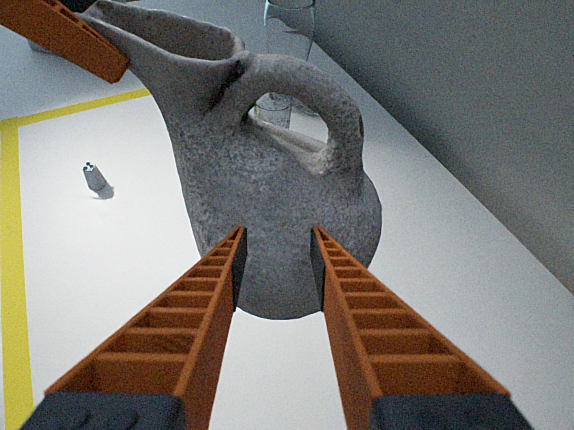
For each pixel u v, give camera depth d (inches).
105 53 6.27
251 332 19.06
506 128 23.61
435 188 26.25
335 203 7.55
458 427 2.13
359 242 7.79
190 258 21.64
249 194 7.35
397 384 2.83
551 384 18.04
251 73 6.47
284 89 6.53
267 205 7.33
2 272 20.39
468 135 26.65
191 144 7.22
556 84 19.85
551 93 20.26
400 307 3.68
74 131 28.17
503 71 22.52
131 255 21.55
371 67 34.45
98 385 2.83
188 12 42.10
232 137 7.33
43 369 17.33
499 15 21.54
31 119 28.83
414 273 21.76
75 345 18.13
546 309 20.66
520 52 21.13
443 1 24.83
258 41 38.44
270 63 6.34
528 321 20.15
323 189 7.56
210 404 3.33
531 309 20.62
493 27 22.15
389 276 21.55
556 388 17.92
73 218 23.00
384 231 23.60
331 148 7.29
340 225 7.52
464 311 20.37
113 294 19.96
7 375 17.03
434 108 28.86
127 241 22.15
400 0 28.39
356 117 6.77
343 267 4.71
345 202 7.67
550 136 21.11
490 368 18.44
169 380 2.81
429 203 25.31
